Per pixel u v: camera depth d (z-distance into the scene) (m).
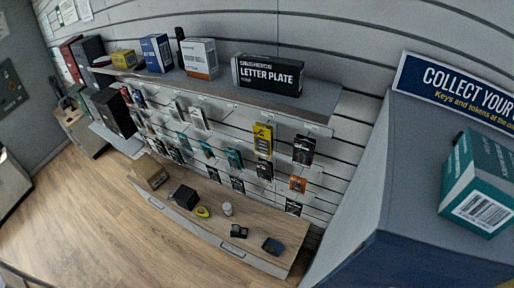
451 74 0.375
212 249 1.491
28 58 1.538
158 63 0.673
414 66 0.419
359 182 0.547
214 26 0.646
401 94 0.475
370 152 0.524
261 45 0.623
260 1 0.524
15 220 1.426
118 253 1.400
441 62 0.378
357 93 0.578
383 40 0.445
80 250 1.359
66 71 1.309
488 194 0.164
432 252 0.197
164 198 1.313
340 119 0.664
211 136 1.074
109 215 1.664
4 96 1.359
